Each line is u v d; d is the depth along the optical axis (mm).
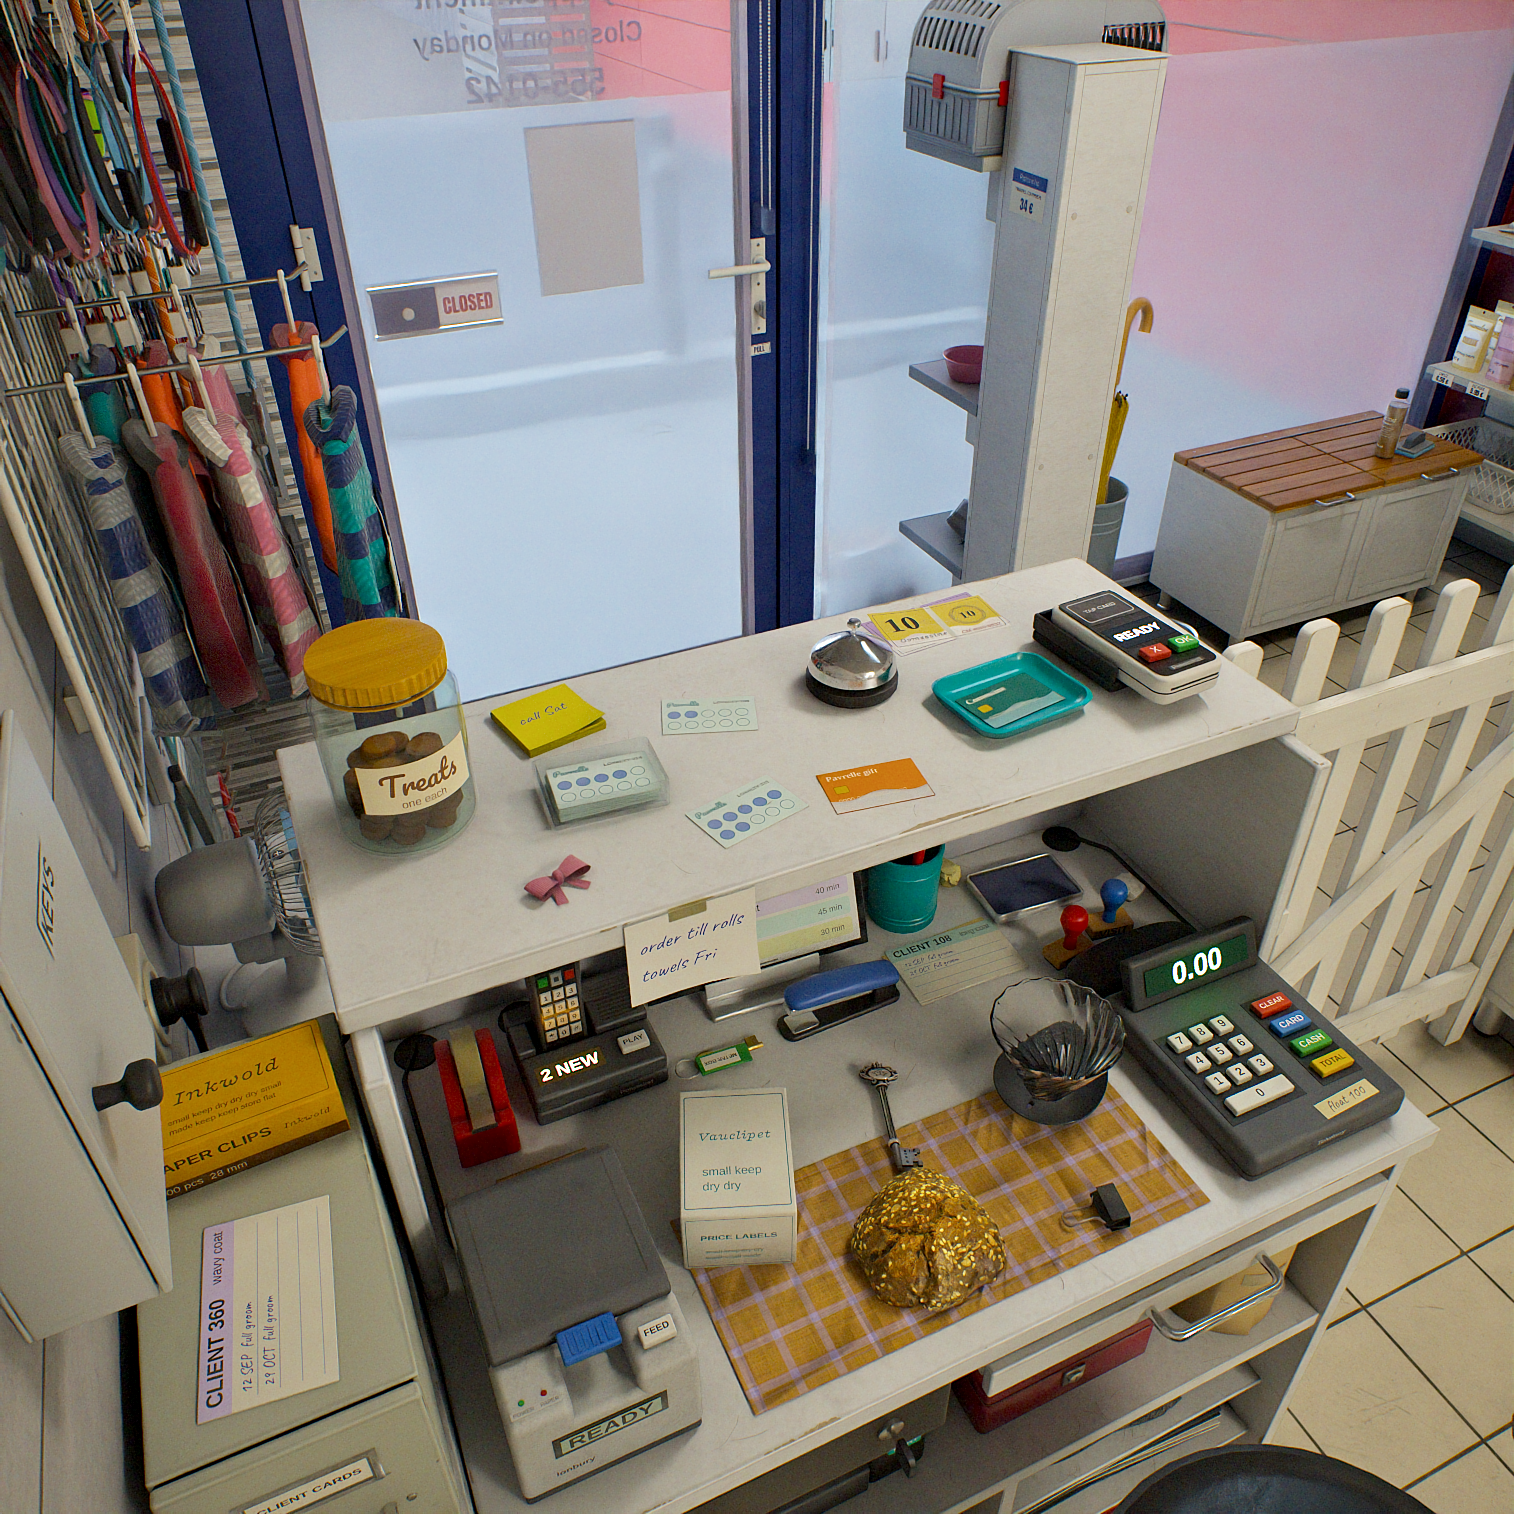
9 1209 525
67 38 818
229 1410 676
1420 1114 1094
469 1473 859
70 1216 541
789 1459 884
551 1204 896
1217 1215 1015
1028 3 2138
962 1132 1082
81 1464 602
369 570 1100
